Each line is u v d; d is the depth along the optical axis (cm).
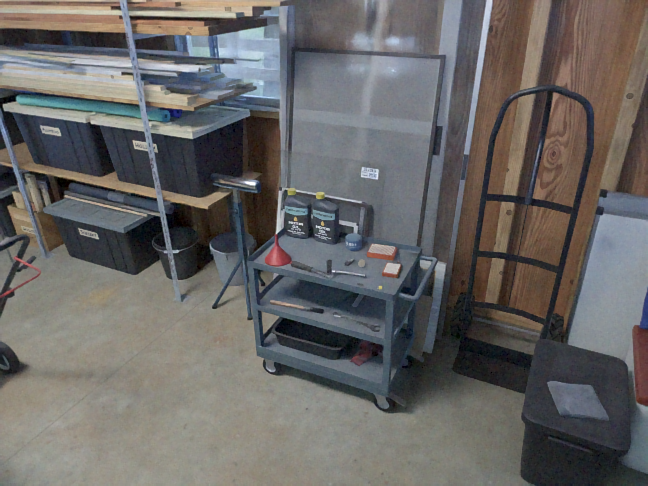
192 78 271.2
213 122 260.2
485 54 231.3
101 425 218.6
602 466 169.5
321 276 205.0
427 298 247.3
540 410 176.3
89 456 204.5
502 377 238.8
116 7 238.9
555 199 245.2
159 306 296.6
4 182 376.5
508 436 209.5
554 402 179.0
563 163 236.4
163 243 327.3
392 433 211.9
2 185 370.9
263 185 325.2
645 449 187.8
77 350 262.9
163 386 238.7
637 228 213.3
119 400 231.3
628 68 208.8
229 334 272.3
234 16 206.5
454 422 216.5
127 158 281.4
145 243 327.6
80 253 343.1
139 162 278.3
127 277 325.9
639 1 197.7
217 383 239.8
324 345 224.0
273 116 288.2
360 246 223.4
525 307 277.6
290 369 247.3
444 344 261.8
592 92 218.4
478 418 218.2
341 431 213.3
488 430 212.3
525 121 227.6
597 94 217.9
